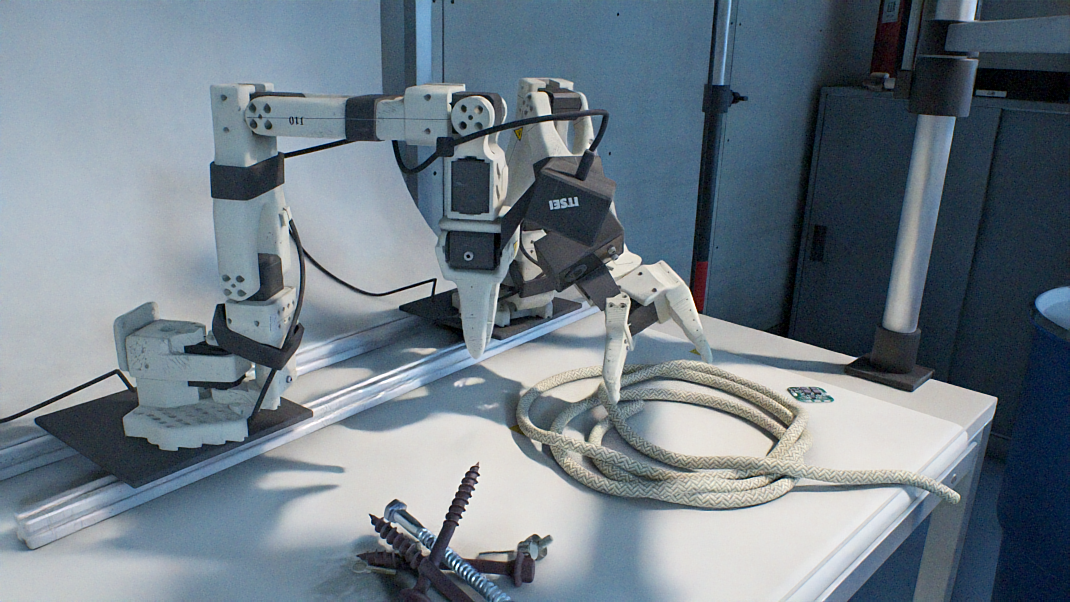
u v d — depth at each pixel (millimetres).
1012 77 2274
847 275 2348
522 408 700
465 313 546
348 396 690
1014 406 2127
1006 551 1162
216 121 528
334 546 519
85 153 908
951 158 2090
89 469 599
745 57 2014
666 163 1879
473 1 1361
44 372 751
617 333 667
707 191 1234
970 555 1745
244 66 1031
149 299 880
